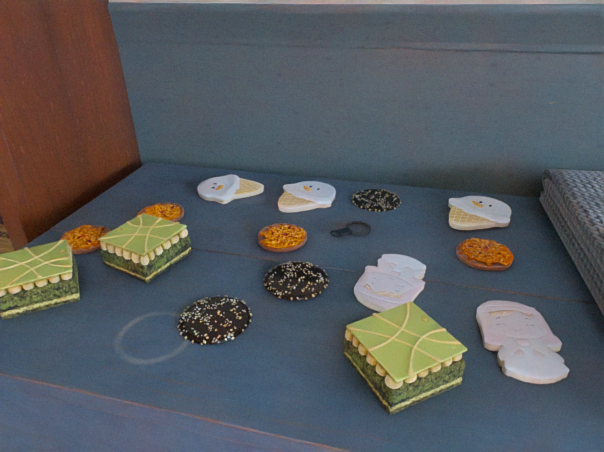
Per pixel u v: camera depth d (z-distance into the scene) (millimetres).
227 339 432
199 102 798
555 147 687
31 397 444
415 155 746
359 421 356
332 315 463
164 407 371
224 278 520
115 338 439
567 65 633
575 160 688
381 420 357
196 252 567
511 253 541
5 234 796
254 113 781
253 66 743
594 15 593
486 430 348
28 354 424
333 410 365
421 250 564
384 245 575
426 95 697
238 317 455
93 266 545
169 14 732
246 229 614
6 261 490
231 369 404
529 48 630
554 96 655
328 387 385
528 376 383
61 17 662
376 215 643
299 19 687
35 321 462
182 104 808
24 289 464
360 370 390
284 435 347
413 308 414
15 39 594
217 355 418
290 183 739
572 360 407
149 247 506
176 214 633
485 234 594
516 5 610
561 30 611
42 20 631
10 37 587
